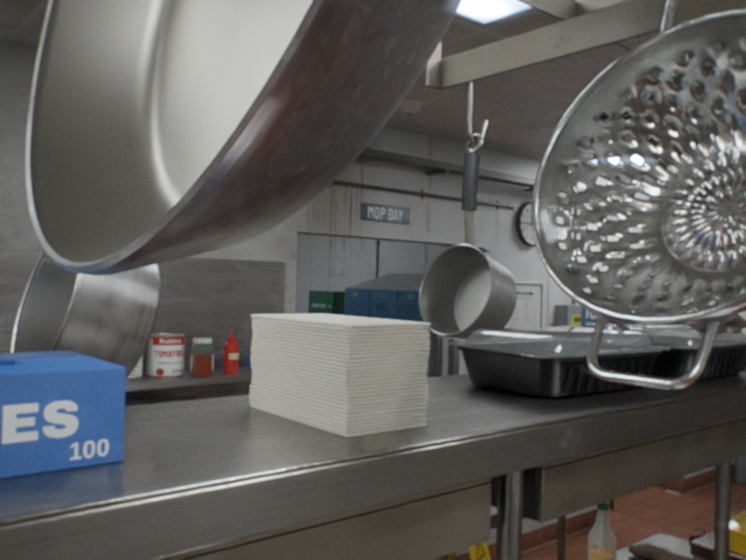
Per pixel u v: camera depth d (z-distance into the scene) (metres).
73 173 0.312
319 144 0.181
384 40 0.166
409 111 3.461
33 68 2.806
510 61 1.063
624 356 0.842
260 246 3.489
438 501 0.622
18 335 0.772
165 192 0.307
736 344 1.029
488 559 4.143
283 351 0.654
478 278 1.187
